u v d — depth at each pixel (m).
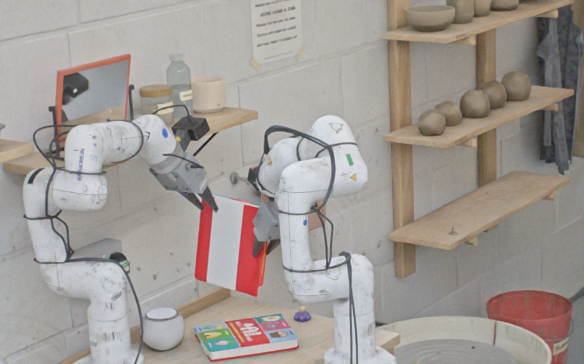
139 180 3.093
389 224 4.000
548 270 4.933
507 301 4.504
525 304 4.516
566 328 4.318
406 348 3.455
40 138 2.832
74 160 2.469
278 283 3.585
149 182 3.121
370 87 3.821
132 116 2.897
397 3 3.816
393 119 3.916
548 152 4.707
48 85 2.830
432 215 4.058
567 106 4.663
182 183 2.749
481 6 3.926
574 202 5.043
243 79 3.355
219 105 3.106
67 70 2.701
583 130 4.781
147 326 2.925
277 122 3.489
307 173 2.450
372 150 3.871
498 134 4.485
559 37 4.594
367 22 3.767
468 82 4.275
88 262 2.592
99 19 2.925
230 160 3.353
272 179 2.665
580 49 4.558
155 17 3.067
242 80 3.355
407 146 3.959
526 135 4.649
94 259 2.567
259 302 3.230
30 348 2.888
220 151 3.317
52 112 2.713
